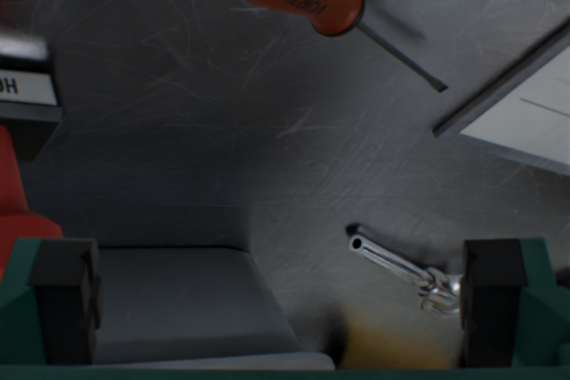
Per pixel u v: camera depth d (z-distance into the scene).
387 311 0.623
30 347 0.216
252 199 0.481
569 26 0.441
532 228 0.592
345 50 0.414
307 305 0.585
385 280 0.589
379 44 0.390
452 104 0.466
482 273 0.214
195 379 0.179
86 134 0.408
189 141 0.432
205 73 0.400
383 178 0.500
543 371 0.179
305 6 0.344
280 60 0.407
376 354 0.672
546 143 0.509
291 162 0.466
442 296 0.588
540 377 0.177
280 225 0.507
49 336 0.219
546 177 0.548
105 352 0.439
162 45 0.380
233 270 0.495
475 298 0.212
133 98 0.399
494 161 0.518
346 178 0.490
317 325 0.610
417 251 0.572
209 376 0.180
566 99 0.482
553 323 0.204
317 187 0.489
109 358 0.438
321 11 0.352
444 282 0.586
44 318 0.217
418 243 0.564
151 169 0.439
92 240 0.225
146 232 0.477
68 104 0.391
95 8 0.355
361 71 0.428
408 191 0.517
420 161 0.497
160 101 0.405
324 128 0.452
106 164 0.427
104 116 0.403
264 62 0.405
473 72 0.451
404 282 0.598
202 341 0.463
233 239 0.504
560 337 0.203
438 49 0.431
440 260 0.589
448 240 0.572
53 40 0.361
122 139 0.417
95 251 0.228
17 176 0.349
